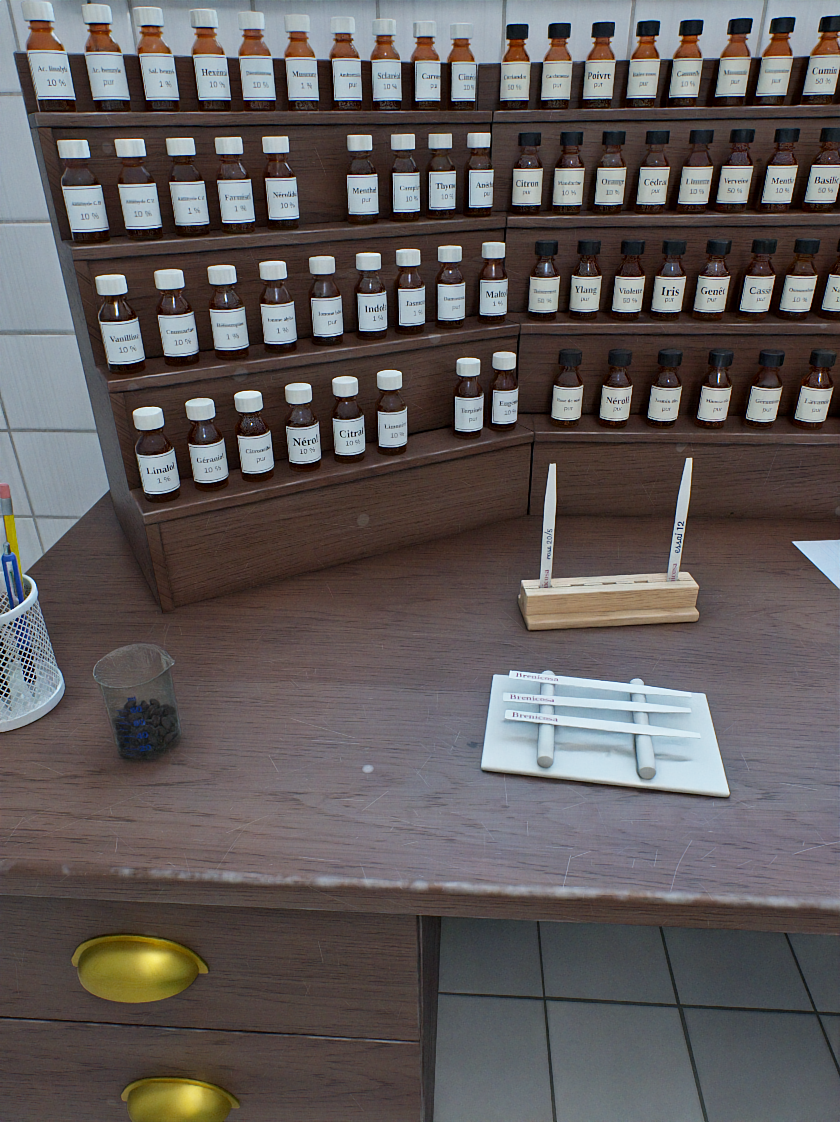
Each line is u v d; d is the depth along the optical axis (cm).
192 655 68.4
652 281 90.4
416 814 52.1
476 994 118.5
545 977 120.6
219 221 79.8
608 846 49.5
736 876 47.4
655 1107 104.3
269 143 75.0
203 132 75.7
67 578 80.6
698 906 46.3
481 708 61.6
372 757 56.9
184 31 94.5
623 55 92.8
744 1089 106.2
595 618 70.9
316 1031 60.8
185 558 73.6
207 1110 64.8
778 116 86.6
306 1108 66.5
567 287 91.3
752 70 89.9
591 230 88.2
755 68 89.8
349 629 71.6
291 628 71.9
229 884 48.1
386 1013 59.1
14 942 57.8
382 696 63.0
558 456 88.5
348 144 79.3
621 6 90.5
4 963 59.1
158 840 50.5
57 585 79.4
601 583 72.0
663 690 60.4
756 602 74.7
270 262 74.2
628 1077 107.7
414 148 81.5
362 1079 63.8
